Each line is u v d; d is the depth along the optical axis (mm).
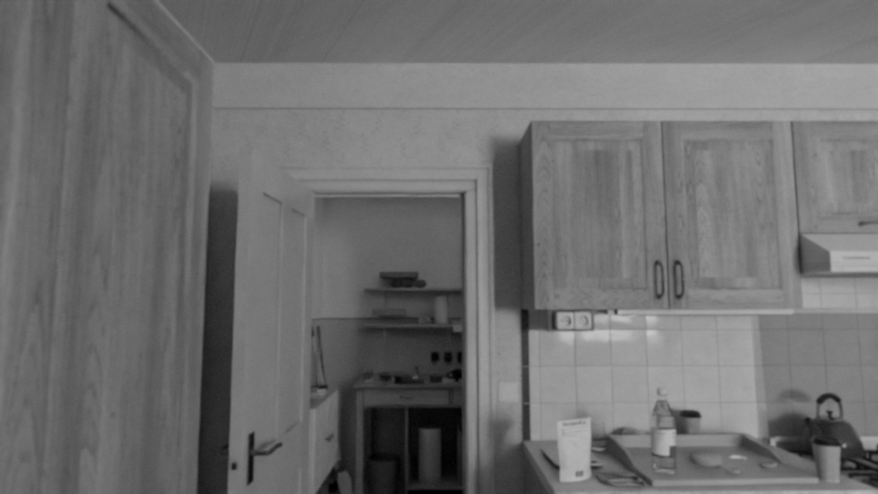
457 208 4757
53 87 690
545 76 2440
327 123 2409
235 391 1618
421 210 4752
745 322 2331
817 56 2383
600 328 2323
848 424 2050
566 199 2040
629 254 2022
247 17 2046
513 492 2262
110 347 811
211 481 2255
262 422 1798
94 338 781
